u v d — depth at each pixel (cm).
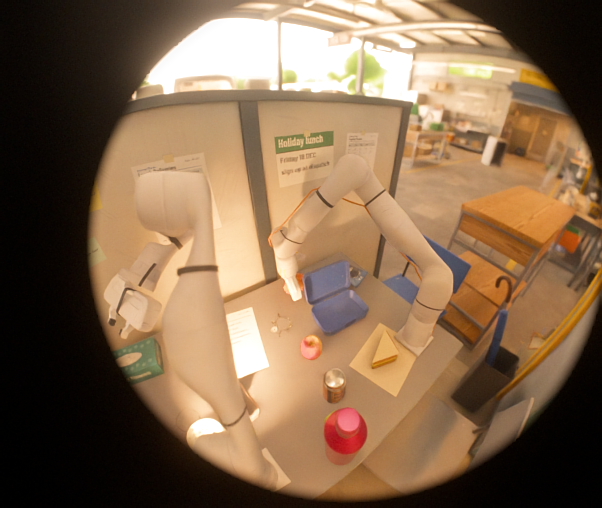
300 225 65.8
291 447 53.4
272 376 69.4
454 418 84.0
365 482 92.5
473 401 118.0
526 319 185.3
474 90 829.3
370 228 150.1
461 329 167.7
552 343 95.7
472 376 112.9
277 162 86.3
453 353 80.3
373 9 581.1
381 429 58.9
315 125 89.4
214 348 29.2
